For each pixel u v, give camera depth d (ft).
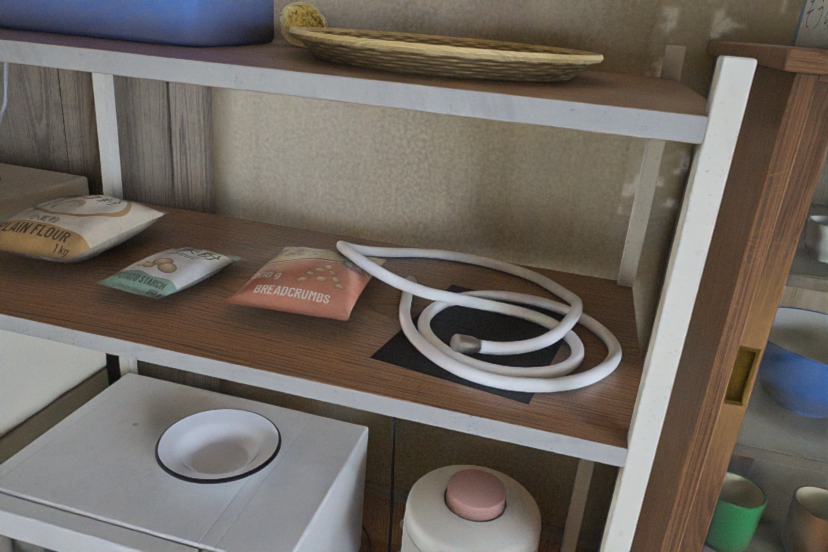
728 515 2.494
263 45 2.642
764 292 1.952
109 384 4.278
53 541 2.802
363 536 4.055
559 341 2.456
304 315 2.489
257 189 3.667
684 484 2.142
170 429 3.265
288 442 3.417
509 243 3.397
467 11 3.068
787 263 1.908
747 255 1.851
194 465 3.183
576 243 3.307
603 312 2.746
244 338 2.282
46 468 3.086
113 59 1.858
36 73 3.660
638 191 2.893
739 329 1.927
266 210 3.697
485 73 1.894
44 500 2.896
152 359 2.196
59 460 3.146
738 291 1.891
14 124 3.813
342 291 2.426
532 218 3.322
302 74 1.731
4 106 3.119
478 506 2.950
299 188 3.599
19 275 2.619
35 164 3.871
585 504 3.512
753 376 2.046
